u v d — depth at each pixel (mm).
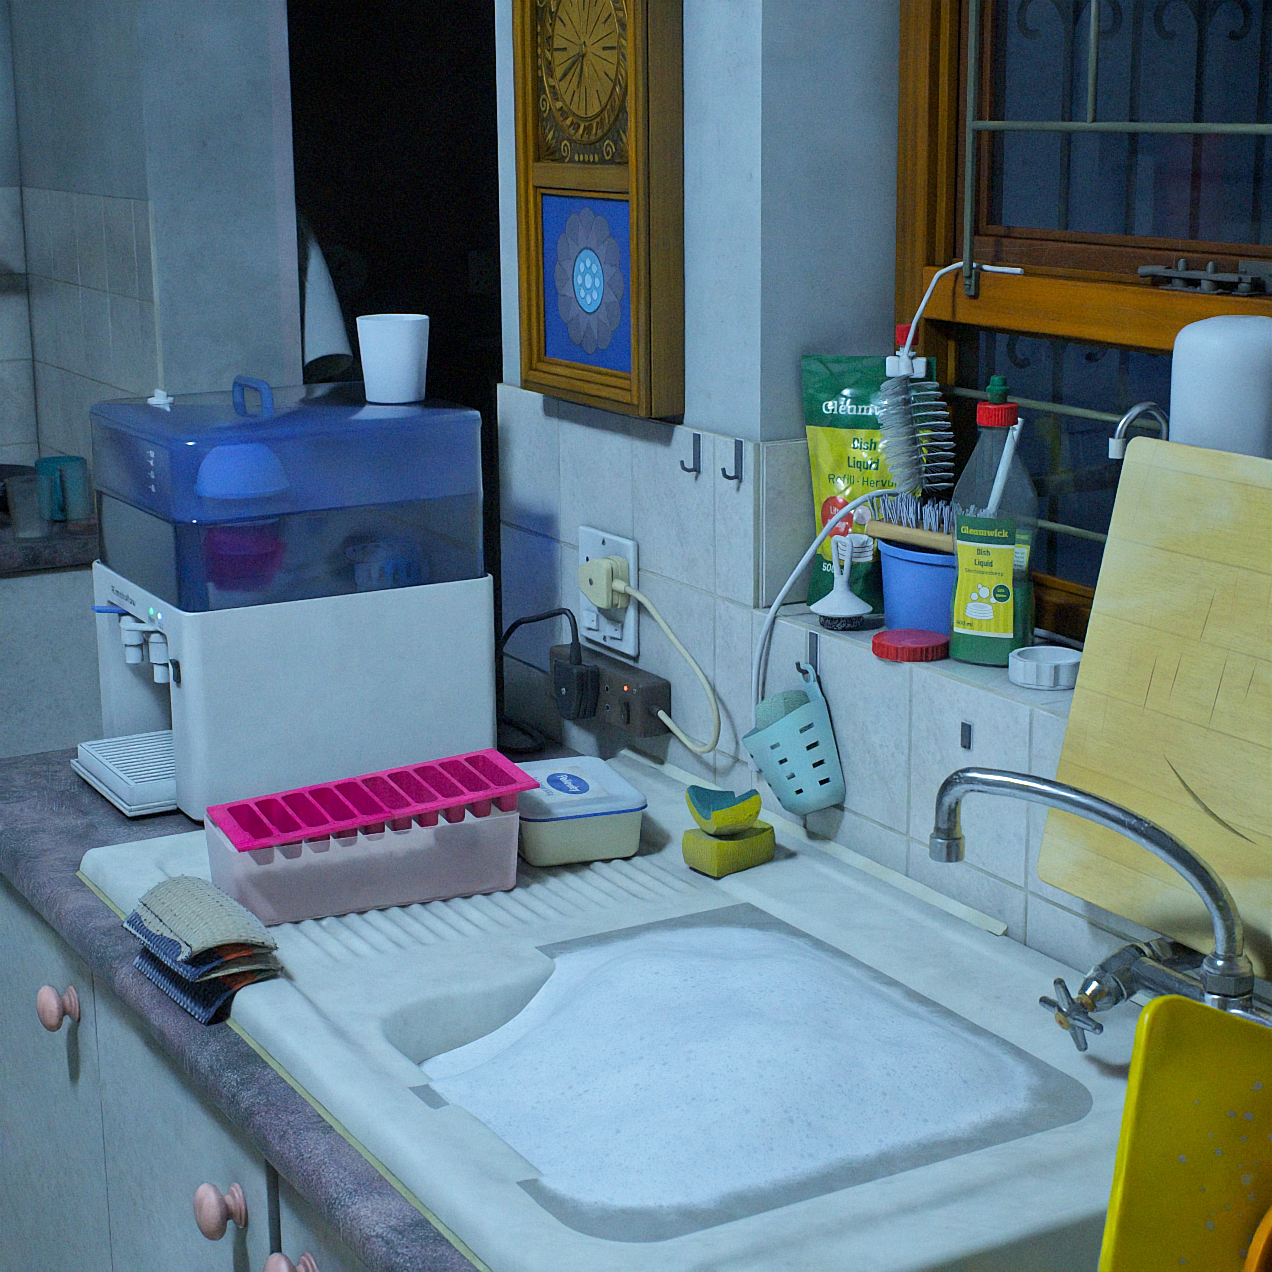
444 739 2260
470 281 6407
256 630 2138
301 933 1828
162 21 3349
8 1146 2366
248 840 1832
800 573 2007
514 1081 1551
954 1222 1357
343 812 1906
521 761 2361
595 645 2331
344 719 2201
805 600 2083
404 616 2212
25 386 4054
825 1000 1590
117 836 2133
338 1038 1614
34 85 3833
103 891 1973
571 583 2360
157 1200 1887
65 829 2155
